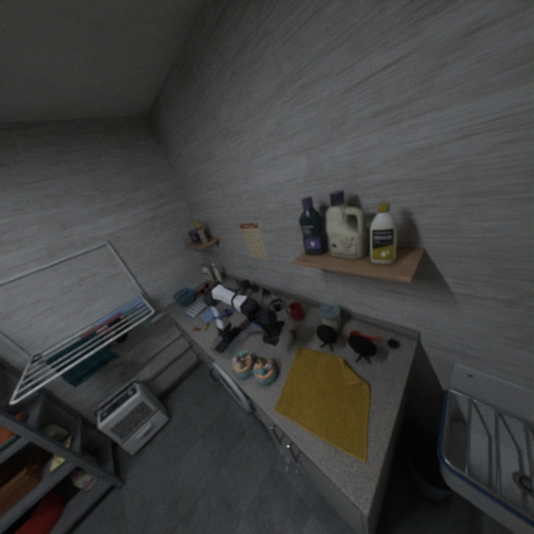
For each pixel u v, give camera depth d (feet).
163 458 4.940
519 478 2.396
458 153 1.699
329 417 2.327
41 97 3.254
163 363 6.341
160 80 3.843
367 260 2.354
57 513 4.169
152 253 5.632
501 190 1.638
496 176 1.619
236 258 5.670
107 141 4.594
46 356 3.942
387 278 2.019
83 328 4.783
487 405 2.578
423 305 2.585
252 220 4.223
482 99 1.479
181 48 3.201
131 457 5.181
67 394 4.751
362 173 2.294
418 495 3.323
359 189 2.406
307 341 3.387
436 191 1.924
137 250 5.355
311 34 1.977
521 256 1.750
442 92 1.592
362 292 3.166
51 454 4.270
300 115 2.445
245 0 2.227
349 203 2.579
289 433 2.307
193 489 4.248
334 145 2.350
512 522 2.028
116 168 4.783
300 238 3.511
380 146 2.049
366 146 2.134
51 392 4.542
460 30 1.398
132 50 2.932
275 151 2.957
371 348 2.637
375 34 1.683
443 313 2.461
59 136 4.056
